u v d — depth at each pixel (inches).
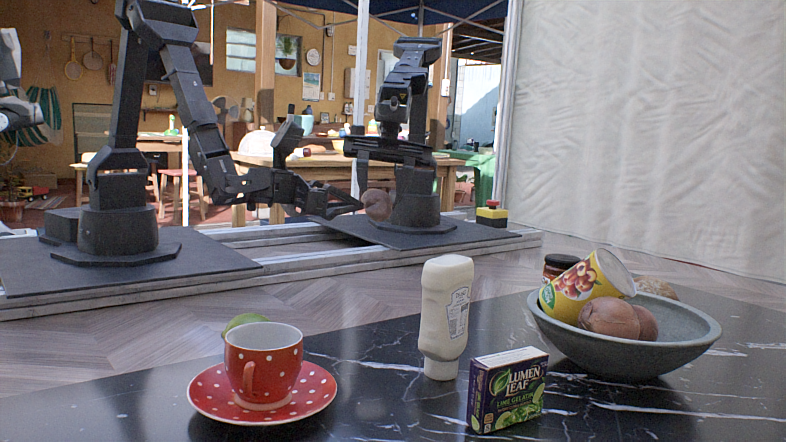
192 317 34.30
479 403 22.99
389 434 22.80
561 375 29.04
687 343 25.73
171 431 22.10
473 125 678.28
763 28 49.31
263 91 214.94
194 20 36.36
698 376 29.71
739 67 51.14
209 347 30.16
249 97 332.08
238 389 23.23
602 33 61.38
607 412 25.46
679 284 47.77
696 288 46.80
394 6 188.08
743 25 50.63
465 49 531.92
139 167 40.41
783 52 48.26
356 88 89.97
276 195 34.47
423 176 55.45
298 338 24.74
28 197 228.80
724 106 52.58
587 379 28.73
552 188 68.01
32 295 31.50
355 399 25.47
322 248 53.61
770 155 49.58
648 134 58.31
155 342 30.38
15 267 35.88
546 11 66.99
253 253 50.33
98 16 278.10
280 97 343.74
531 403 24.24
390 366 29.05
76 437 21.28
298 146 254.32
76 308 34.09
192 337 31.33
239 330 24.86
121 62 36.90
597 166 62.84
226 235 50.76
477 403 23.07
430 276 26.53
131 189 40.35
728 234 52.82
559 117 66.58
